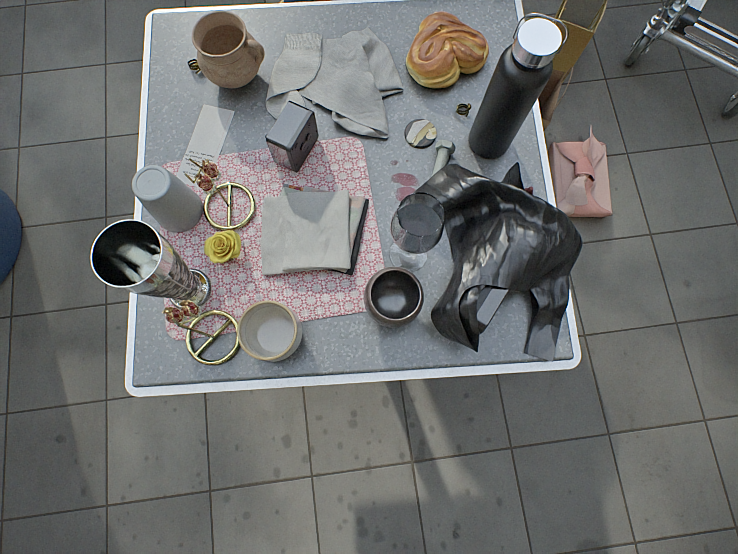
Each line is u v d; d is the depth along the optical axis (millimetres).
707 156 1624
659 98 1677
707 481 1376
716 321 1488
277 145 734
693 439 1403
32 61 1707
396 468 1382
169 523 1346
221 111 838
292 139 732
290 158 755
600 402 1428
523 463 1386
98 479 1373
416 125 826
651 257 1537
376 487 1370
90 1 1770
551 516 1352
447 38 823
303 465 1383
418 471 1380
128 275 625
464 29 830
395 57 866
